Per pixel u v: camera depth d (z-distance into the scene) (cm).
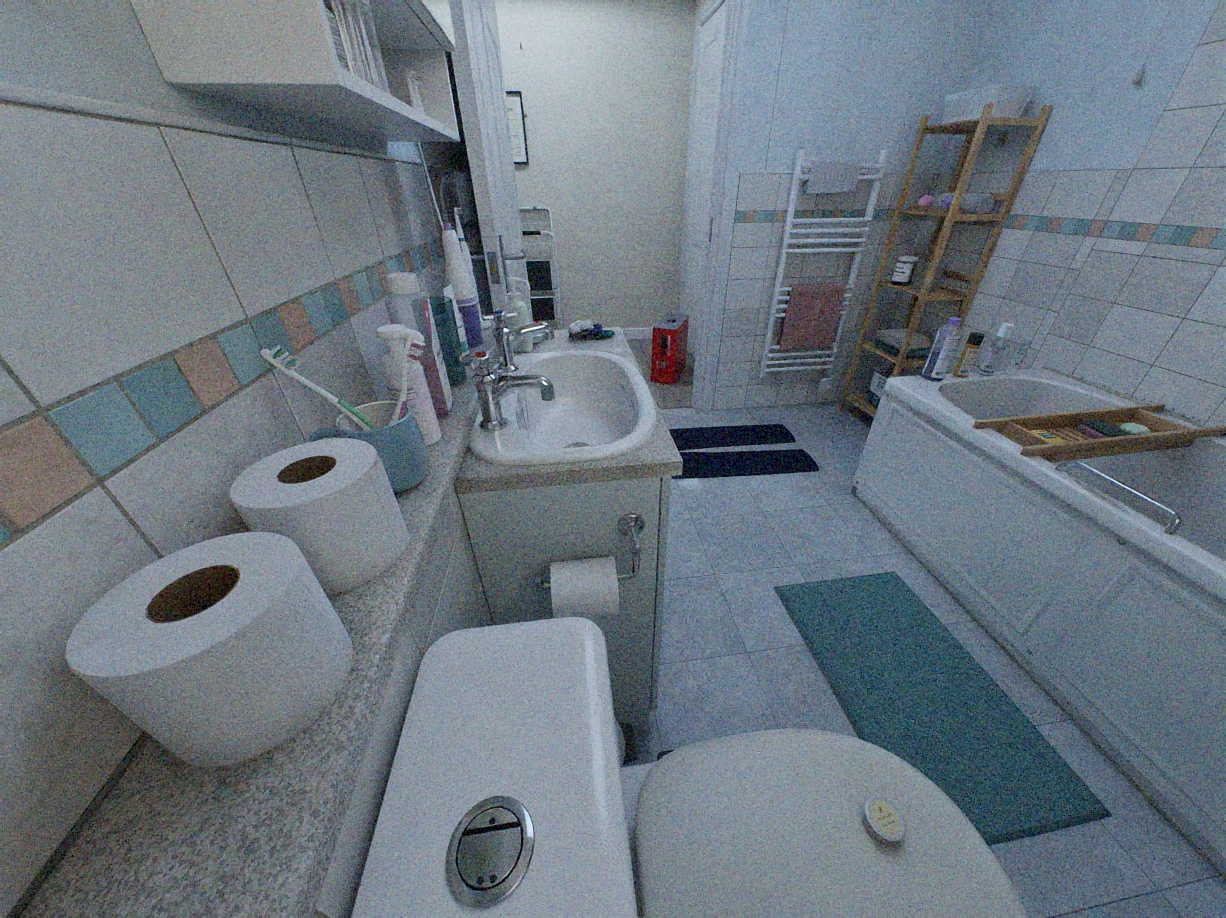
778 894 50.6
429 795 31.9
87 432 26.4
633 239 341.9
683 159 317.7
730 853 53.8
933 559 147.5
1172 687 88.3
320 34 34.3
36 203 24.7
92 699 25.5
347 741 28.1
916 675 119.2
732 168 194.8
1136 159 138.2
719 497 189.4
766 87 182.0
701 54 269.9
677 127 306.8
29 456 23.5
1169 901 81.5
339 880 27.8
